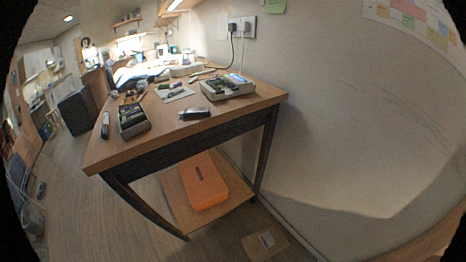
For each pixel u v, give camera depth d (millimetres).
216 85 367
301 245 615
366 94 237
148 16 1797
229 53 615
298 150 482
